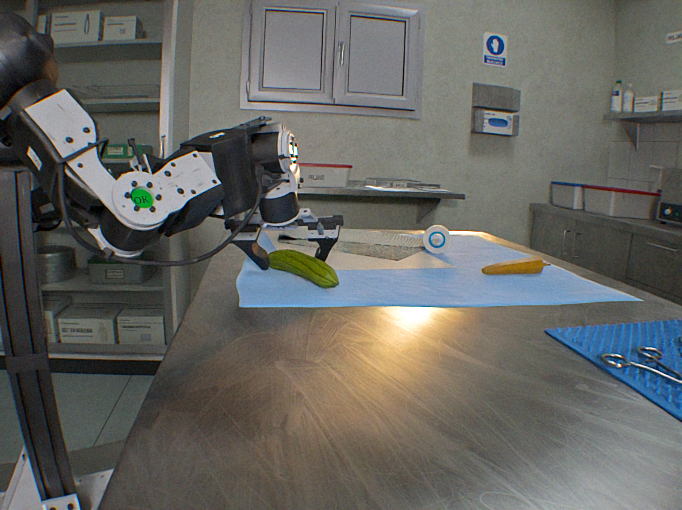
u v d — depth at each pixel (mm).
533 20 2522
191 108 2362
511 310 568
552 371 391
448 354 428
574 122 2709
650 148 2416
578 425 300
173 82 1900
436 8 2429
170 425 289
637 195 2119
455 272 766
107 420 1775
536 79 2610
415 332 483
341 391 351
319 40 2368
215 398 330
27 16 1712
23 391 578
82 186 377
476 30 2490
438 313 549
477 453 273
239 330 469
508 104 2614
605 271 2117
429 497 233
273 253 727
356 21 2372
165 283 2121
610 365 378
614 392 347
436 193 2299
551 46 2576
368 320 516
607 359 384
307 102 2420
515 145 2683
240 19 2292
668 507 207
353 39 2393
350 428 300
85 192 379
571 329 492
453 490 238
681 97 1956
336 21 2334
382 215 2655
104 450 879
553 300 617
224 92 2370
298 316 520
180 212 454
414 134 2577
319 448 276
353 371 387
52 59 396
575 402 334
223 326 477
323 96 2422
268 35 2322
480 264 839
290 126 2465
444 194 2307
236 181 508
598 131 2749
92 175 386
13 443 1511
